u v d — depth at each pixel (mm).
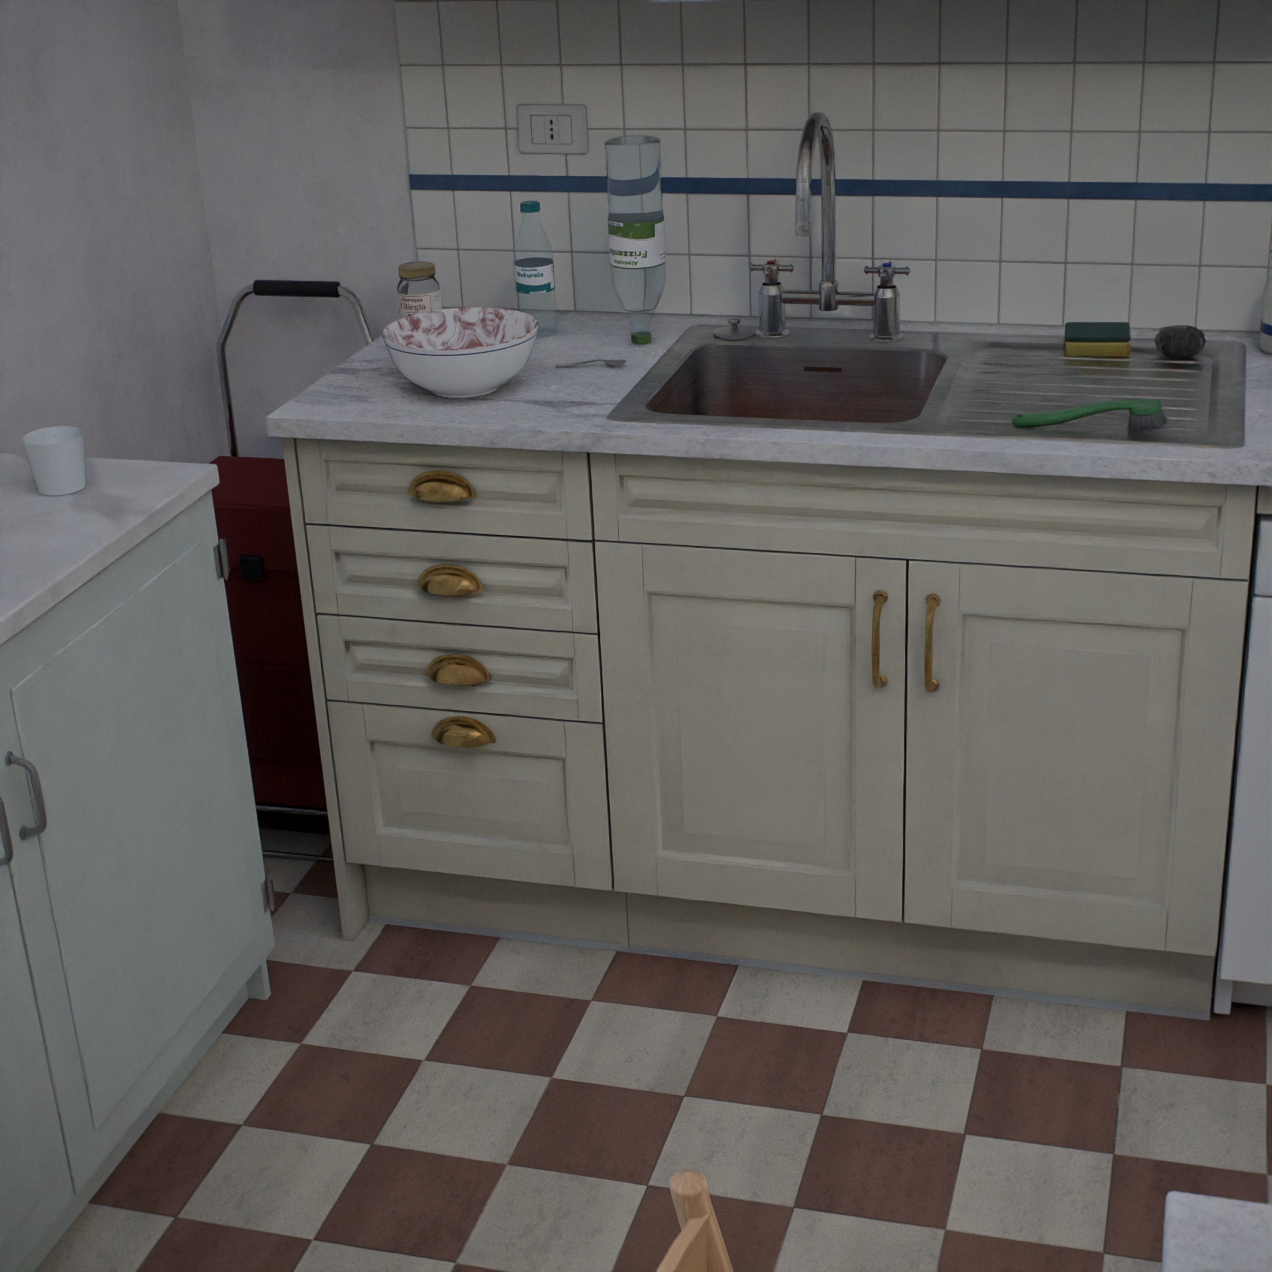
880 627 2781
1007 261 3101
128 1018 2658
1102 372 2901
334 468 2920
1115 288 3074
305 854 3511
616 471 2793
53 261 3007
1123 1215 2588
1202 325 3061
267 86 3322
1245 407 2712
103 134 3116
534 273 3145
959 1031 2970
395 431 2818
